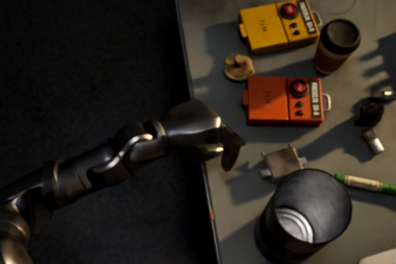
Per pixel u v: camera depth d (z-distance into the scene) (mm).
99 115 1935
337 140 1012
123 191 1844
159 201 1838
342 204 794
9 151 1874
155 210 1826
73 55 2011
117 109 1946
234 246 935
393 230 959
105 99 1957
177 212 1828
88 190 836
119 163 820
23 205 823
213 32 1079
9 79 1966
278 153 965
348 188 981
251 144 1001
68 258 1761
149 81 1990
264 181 978
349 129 1021
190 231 1808
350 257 939
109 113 1939
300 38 1050
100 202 1827
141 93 1972
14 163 1860
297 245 772
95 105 1947
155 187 1854
